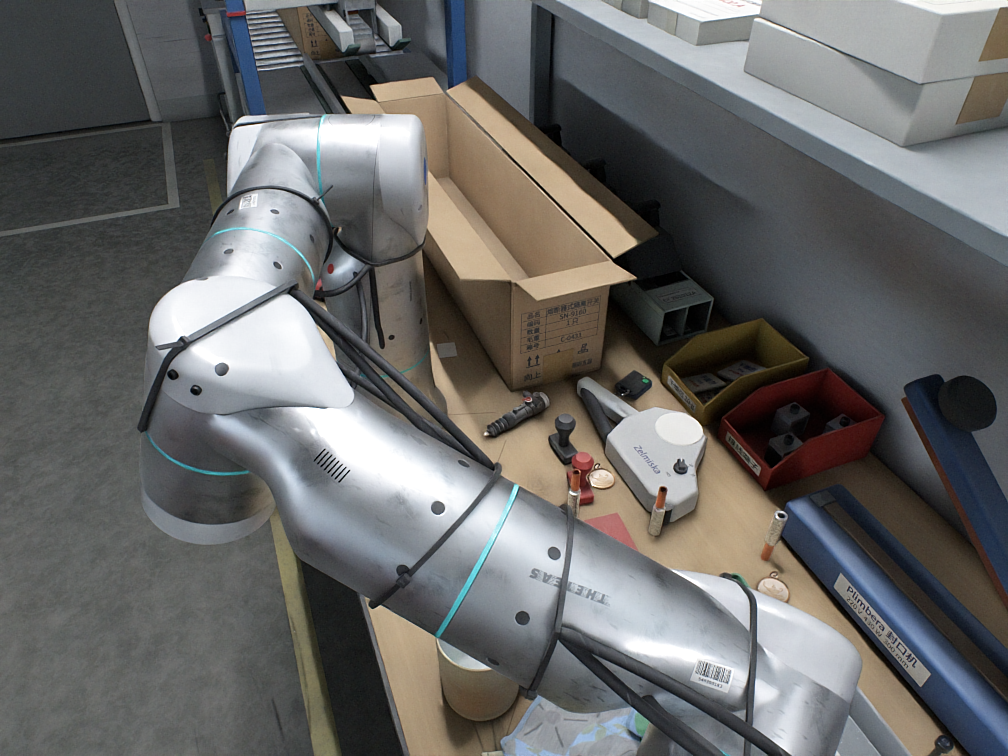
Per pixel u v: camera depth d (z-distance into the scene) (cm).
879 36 56.9
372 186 74.3
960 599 79.2
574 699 40.3
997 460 79.8
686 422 95.4
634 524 87.4
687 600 41.4
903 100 56.6
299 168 72.3
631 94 131.7
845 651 41.1
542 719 69.0
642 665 37.0
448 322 119.9
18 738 141.3
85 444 203.4
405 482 40.7
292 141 73.7
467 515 40.2
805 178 96.6
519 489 44.0
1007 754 61.6
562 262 113.3
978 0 54.1
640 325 117.7
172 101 387.6
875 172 55.3
